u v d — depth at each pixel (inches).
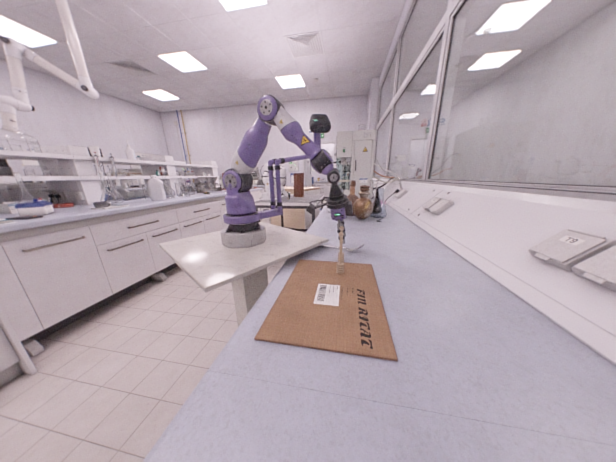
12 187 71.27
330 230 36.10
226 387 9.39
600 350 10.80
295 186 111.79
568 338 11.88
